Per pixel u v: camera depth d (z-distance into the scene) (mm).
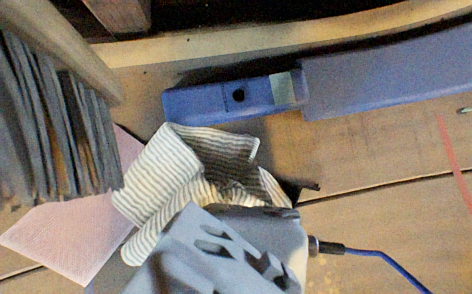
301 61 267
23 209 239
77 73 94
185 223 75
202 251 66
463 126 303
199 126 255
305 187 268
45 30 74
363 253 128
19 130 61
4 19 68
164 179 245
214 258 67
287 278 78
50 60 82
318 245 128
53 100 79
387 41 301
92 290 239
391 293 275
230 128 269
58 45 79
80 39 93
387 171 288
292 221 108
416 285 114
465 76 287
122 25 266
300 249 106
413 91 280
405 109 297
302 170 275
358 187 282
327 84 268
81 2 467
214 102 241
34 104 69
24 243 235
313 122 282
